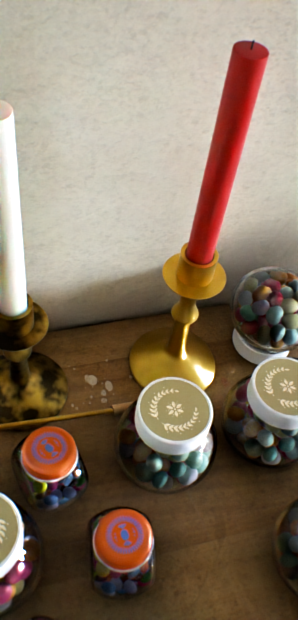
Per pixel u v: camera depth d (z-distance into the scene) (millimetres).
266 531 518
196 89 450
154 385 493
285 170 543
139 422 473
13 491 513
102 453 544
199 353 609
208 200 433
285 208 584
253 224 589
